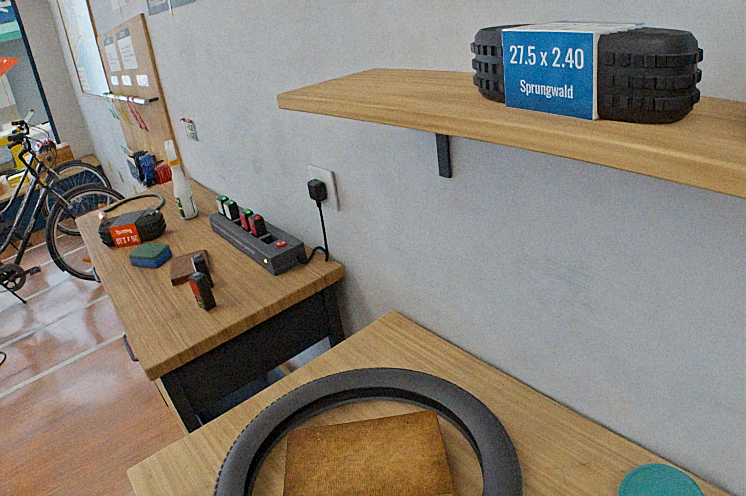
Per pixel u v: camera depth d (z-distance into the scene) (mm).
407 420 612
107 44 2136
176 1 1228
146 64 1650
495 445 556
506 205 611
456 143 638
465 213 678
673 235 443
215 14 1061
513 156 572
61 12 3372
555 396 671
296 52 853
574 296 578
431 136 670
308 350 1441
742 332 413
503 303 687
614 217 493
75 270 2856
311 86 623
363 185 852
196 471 618
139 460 1634
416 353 796
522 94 370
